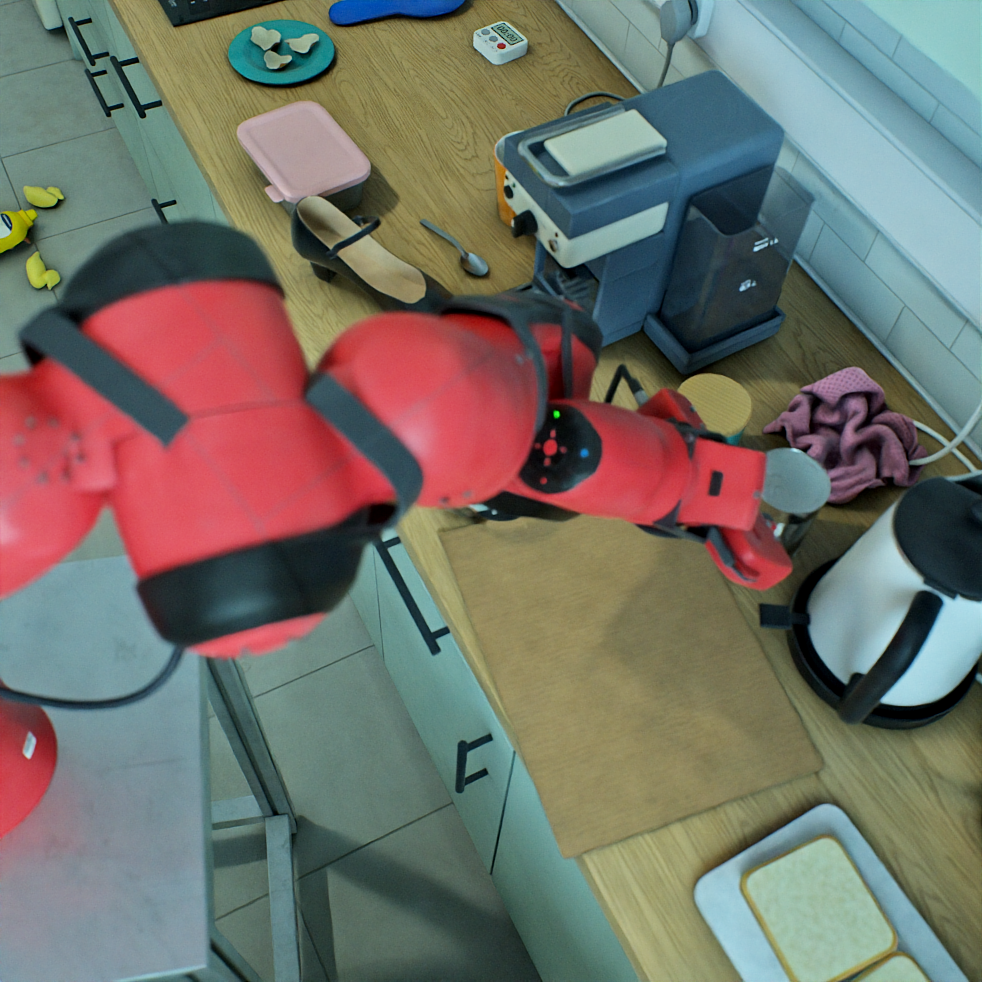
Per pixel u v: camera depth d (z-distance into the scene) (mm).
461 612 1059
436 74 1539
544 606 1062
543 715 998
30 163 2717
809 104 1161
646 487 801
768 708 1010
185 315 489
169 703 960
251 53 1540
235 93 1498
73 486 480
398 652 1652
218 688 1254
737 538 888
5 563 473
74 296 498
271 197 1306
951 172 1042
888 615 908
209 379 483
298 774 1864
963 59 627
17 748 871
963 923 912
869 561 917
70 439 482
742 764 978
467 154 1444
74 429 484
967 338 1147
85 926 853
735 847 940
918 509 883
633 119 1091
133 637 994
